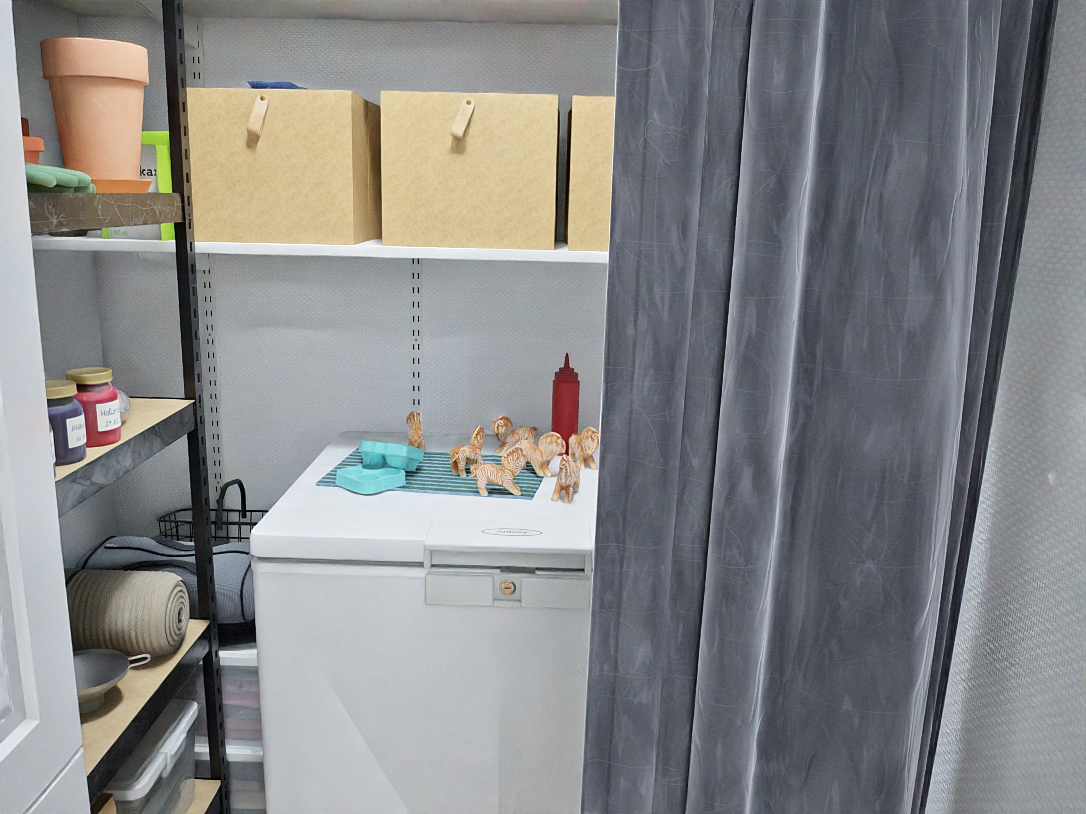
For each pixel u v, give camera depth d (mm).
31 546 706
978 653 767
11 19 656
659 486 713
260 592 1438
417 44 1941
